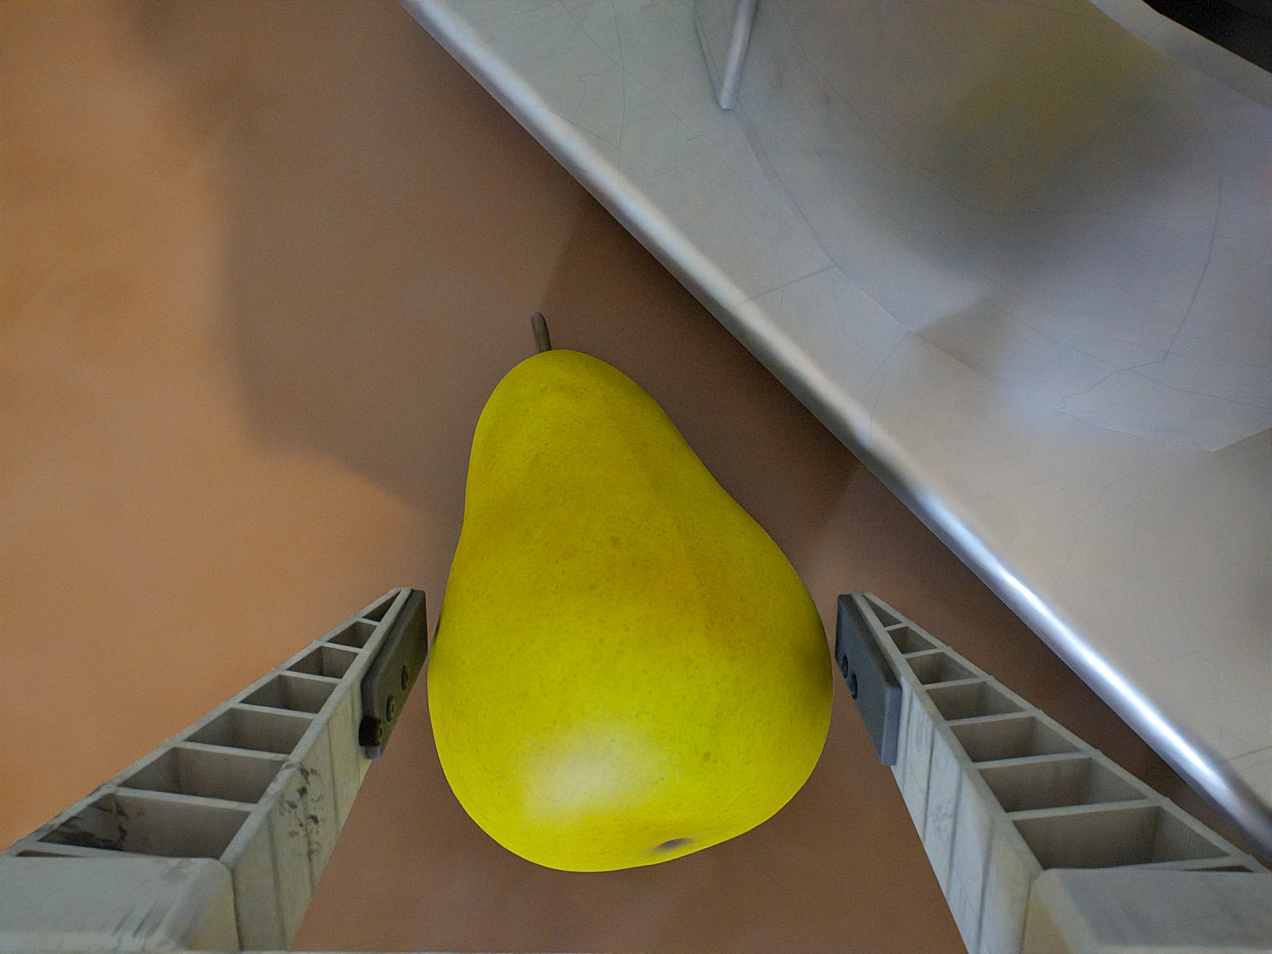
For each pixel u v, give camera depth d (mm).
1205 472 175
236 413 209
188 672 196
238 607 199
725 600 139
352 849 188
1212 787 165
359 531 203
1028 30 113
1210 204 116
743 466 208
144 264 217
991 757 117
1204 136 109
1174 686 166
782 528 204
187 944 77
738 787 138
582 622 133
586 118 191
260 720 117
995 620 200
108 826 100
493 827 145
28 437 207
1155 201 121
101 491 204
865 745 194
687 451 171
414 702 195
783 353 181
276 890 99
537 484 157
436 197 222
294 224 220
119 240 218
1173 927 77
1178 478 175
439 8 197
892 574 202
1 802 189
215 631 198
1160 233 125
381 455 207
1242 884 82
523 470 162
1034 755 117
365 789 191
